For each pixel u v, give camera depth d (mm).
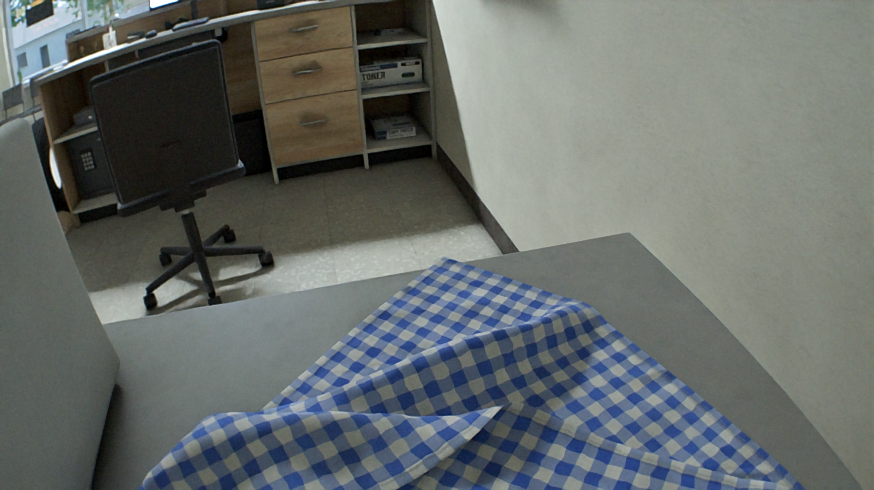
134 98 1167
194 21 2028
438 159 2658
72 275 250
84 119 2148
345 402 275
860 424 445
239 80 2715
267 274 1822
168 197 1428
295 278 1794
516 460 250
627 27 847
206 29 1986
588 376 300
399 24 2803
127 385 296
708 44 649
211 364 319
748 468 224
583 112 1100
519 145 1527
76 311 248
